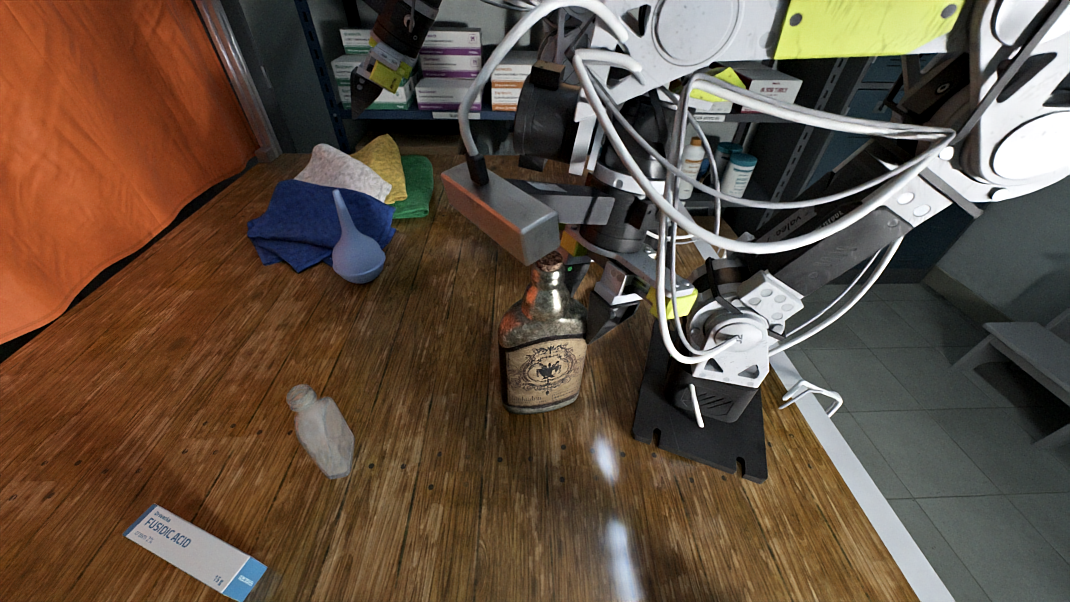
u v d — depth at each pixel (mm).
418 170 797
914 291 1965
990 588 1020
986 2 175
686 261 634
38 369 444
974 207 235
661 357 466
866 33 194
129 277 572
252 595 292
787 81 1366
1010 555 1079
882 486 1216
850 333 1727
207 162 786
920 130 205
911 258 1898
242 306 530
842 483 365
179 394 423
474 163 215
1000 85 187
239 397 421
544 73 257
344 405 417
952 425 1386
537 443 389
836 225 196
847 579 307
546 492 353
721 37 201
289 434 390
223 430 392
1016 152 206
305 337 490
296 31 1571
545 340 331
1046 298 1568
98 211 568
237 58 791
